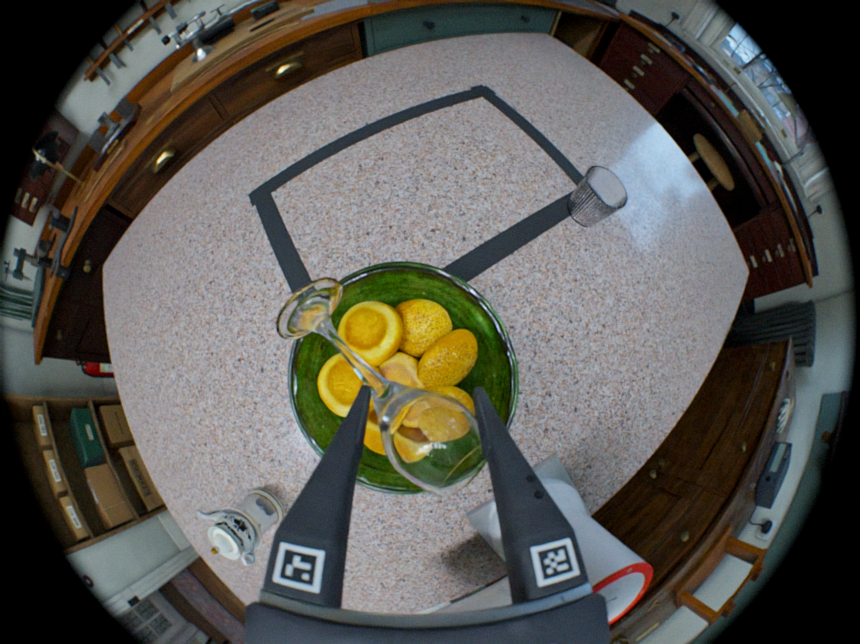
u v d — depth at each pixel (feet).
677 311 1.274
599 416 1.178
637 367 1.218
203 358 1.176
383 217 1.302
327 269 1.257
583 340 1.233
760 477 0.864
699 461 1.722
